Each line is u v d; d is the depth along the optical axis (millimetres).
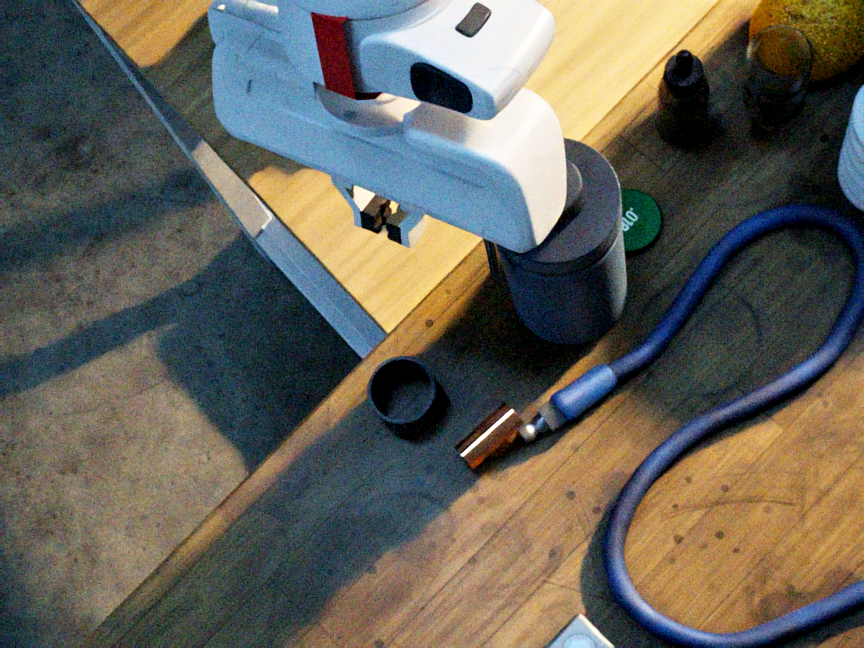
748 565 932
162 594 1001
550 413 969
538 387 994
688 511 949
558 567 955
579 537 958
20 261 2144
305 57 728
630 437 972
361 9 690
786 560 928
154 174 2144
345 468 1003
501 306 1017
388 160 793
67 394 2064
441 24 706
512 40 708
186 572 1003
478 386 1003
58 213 2156
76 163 2176
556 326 957
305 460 1011
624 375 973
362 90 728
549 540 961
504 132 743
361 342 1857
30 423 2061
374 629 966
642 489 949
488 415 995
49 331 2099
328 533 992
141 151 2160
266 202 1262
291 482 1008
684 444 952
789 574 925
